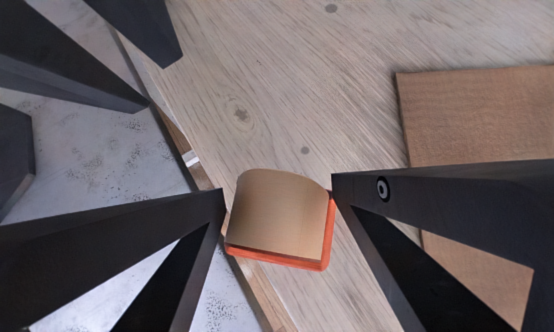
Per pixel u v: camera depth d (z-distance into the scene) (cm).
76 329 25.5
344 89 18.2
